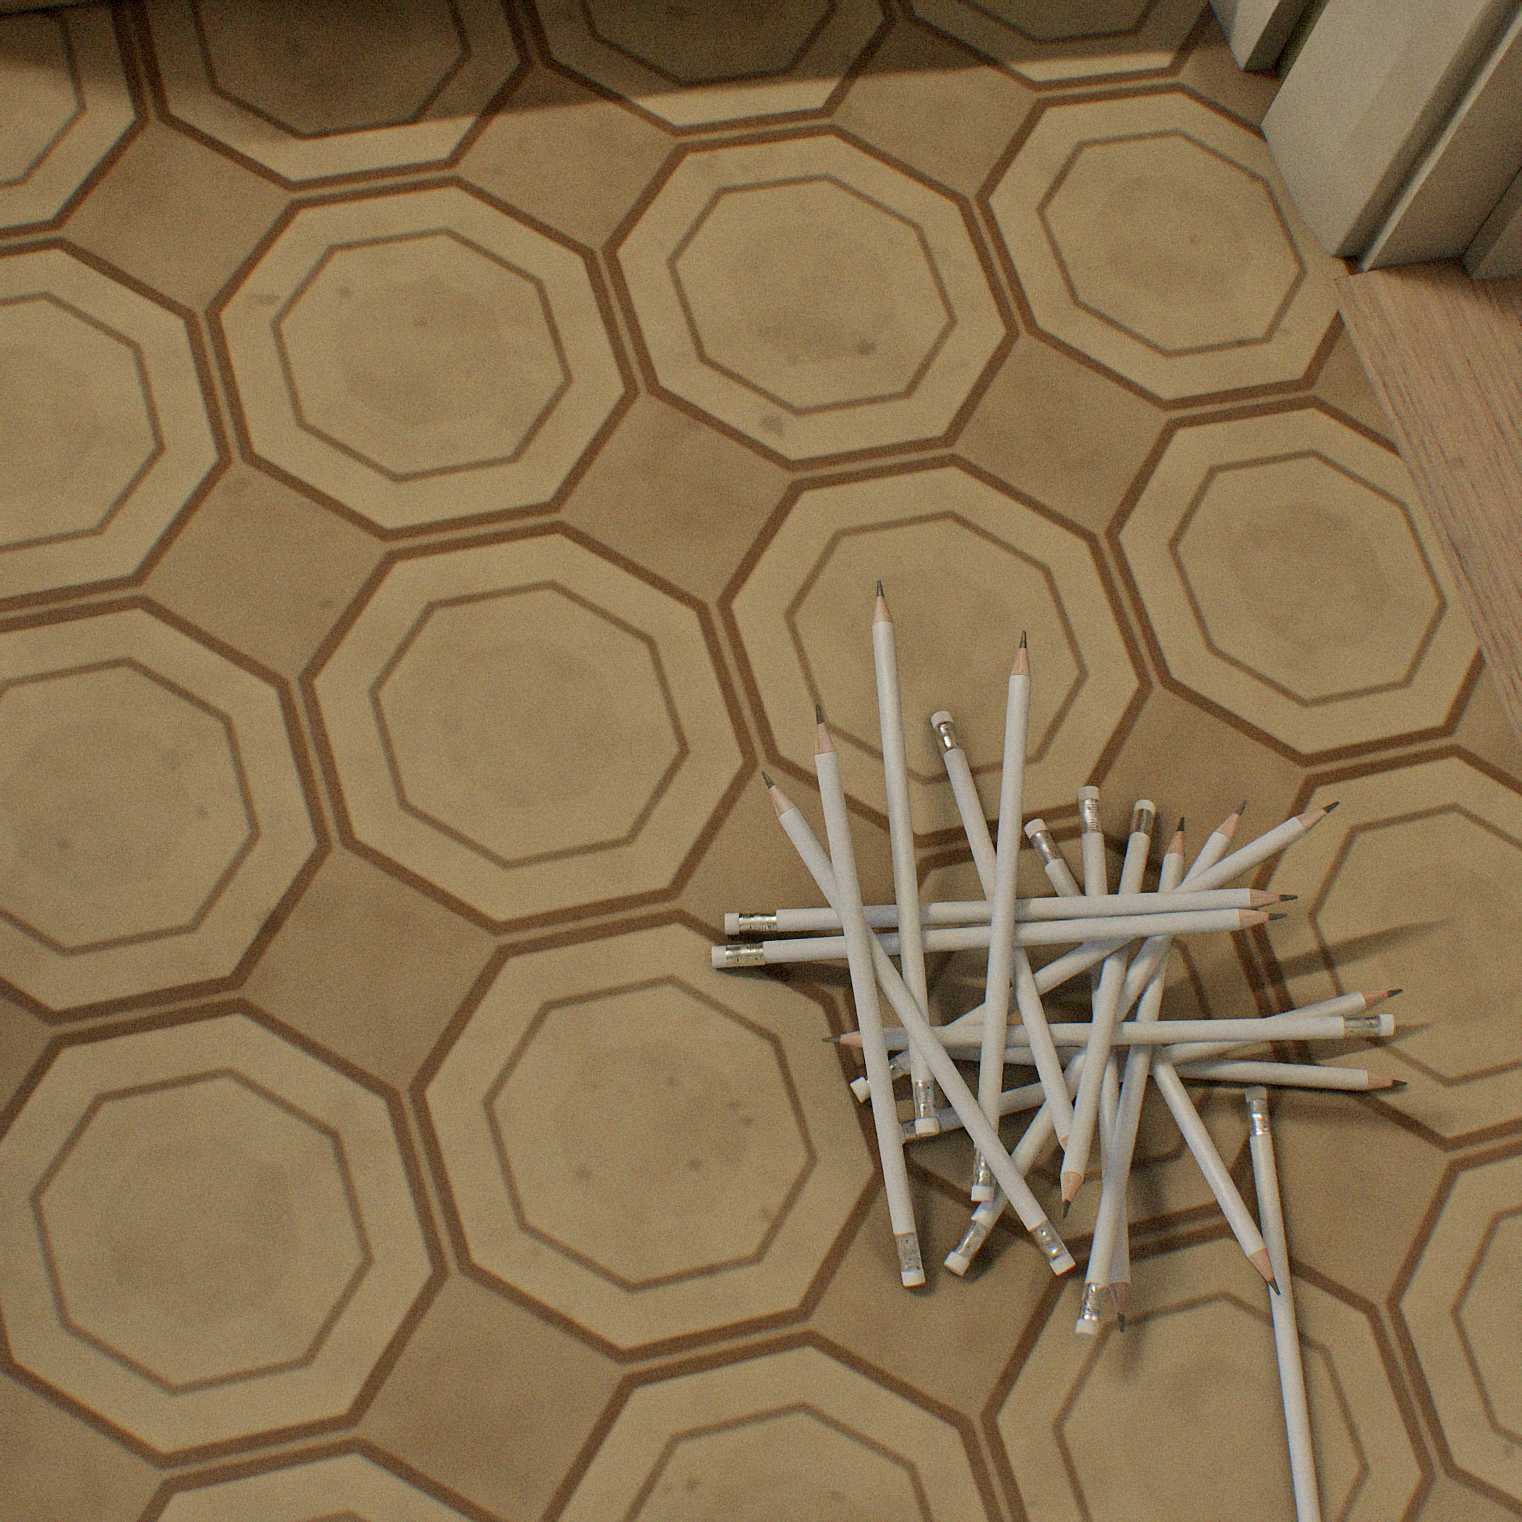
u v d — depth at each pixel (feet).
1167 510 3.934
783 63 4.112
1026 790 3.731
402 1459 3.258
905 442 3.900
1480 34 3.725
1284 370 4.061
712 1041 3.523
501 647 3.676
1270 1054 3.649
